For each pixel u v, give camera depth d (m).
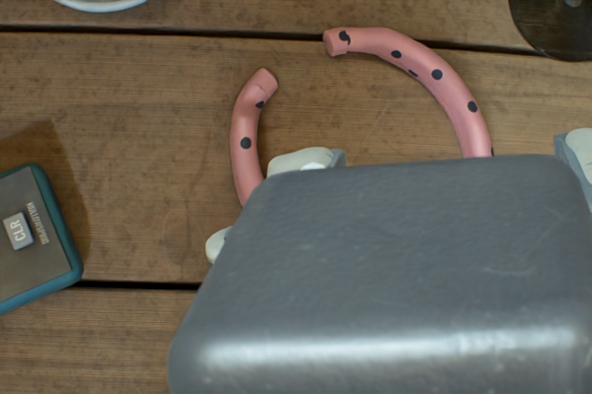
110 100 0.480
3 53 0.473
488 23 0.521
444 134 0.508
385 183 0.060
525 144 0.515
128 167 0.477
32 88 0.473
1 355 0.454
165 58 0.487
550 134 0.519
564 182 0.057
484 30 0.520
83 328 0.463
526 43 0.523
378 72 0.506
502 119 0.515
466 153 0.493
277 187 0.062
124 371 0.464
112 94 0.480
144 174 0.478
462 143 0.497
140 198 0.476
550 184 0.057
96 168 0.474
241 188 0.464
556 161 0.061
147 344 0.468
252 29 0.499
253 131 0.467
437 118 0.508
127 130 0.479
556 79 0.524
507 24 0.523
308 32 0.504
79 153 0.474
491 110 0.514
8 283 0.433
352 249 0.051
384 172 0.062
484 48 0.527
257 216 0.057
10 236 0.431
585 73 0.527
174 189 0.480
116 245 0.471
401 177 0.061
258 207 0.059
